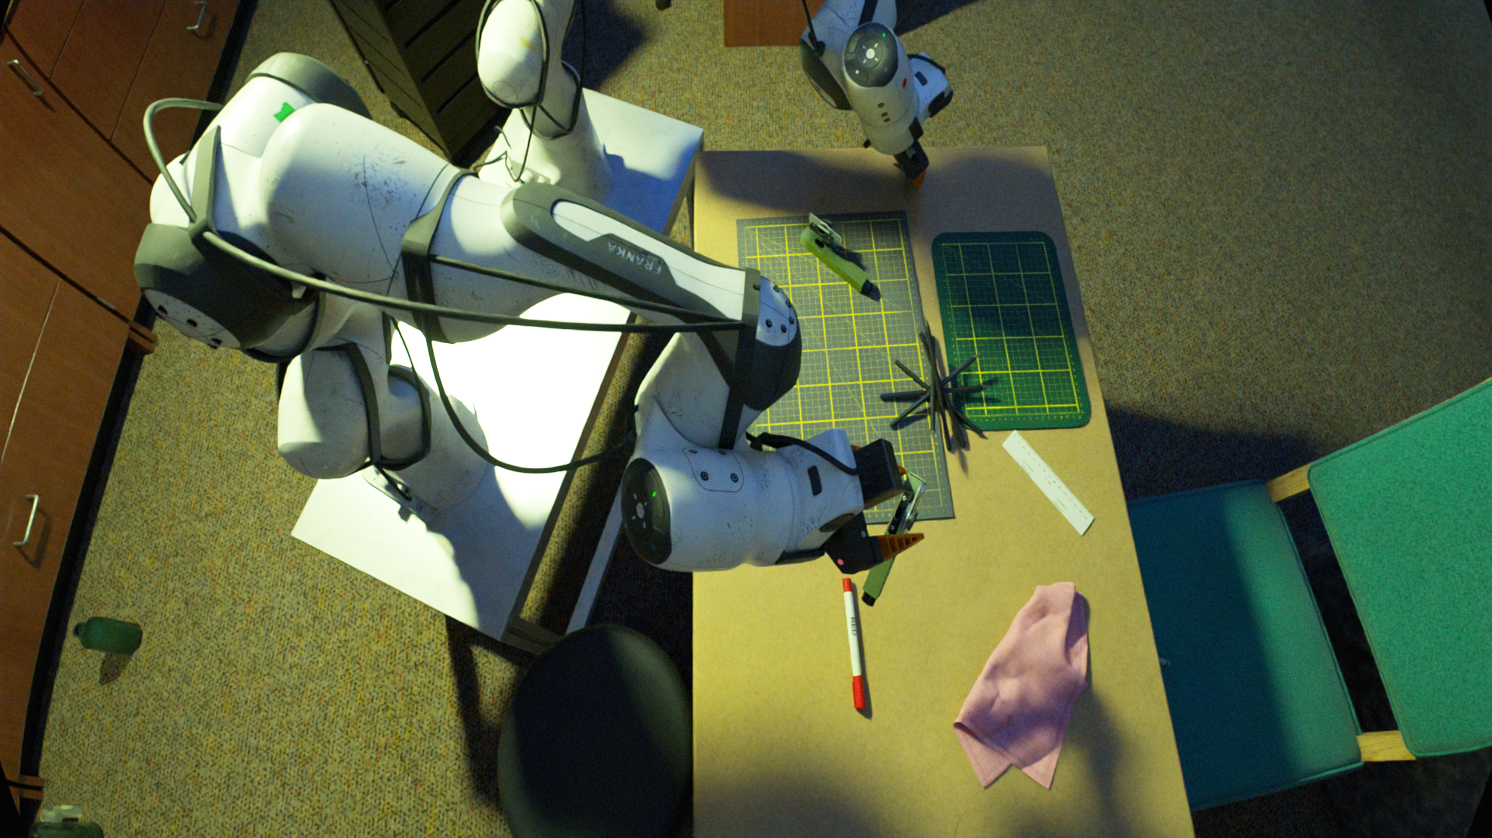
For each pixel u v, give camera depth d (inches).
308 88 20.20
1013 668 34.17
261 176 17.31
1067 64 88.31
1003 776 32.74
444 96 73.30
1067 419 39.09
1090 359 40.56
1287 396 72.04
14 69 55.45
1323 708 43.52
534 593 64.49
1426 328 75.12
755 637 34.96
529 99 38.51
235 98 19.77
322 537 42.26
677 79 86.77
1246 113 85.80
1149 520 47.86
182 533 66.15
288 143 17.05
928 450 38.38
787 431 38.72
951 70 87.69
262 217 18.07
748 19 85.25
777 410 39.16
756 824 31.99
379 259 17.89
